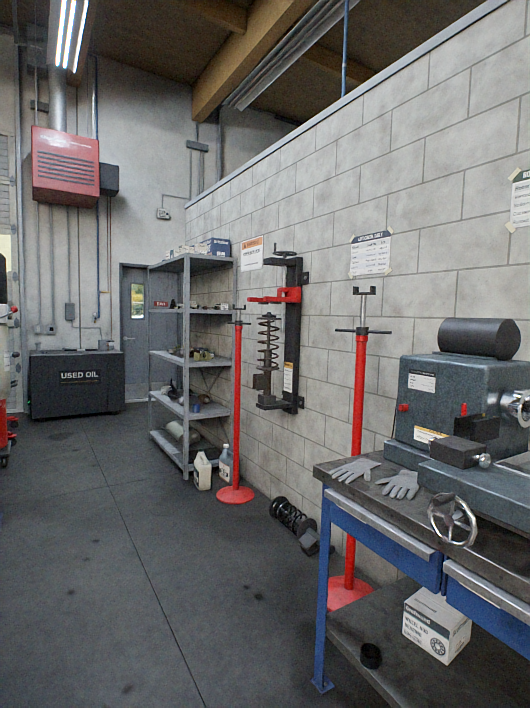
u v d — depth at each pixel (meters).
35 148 4.504
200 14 4.313
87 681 1.471
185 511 2.787
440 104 1.674
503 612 0.846
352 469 1.333
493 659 1.304
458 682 1.217
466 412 1.179
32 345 5.349
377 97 1.975
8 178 4.972
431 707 1.136
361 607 1.534
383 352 1.993
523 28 1.380
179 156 6.122
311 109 6.720
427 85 1.725
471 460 0.981
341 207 2.229
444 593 0.993
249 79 4.650
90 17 4.019
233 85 5.190
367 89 2.018
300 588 2.023
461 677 1.235
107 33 4.972
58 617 1.779
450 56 1.626
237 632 1.728
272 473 2.965
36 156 4.517
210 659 1.586
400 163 1.866
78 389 5.045
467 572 0.897
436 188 1.705
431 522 0.910
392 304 1.934
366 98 2.039
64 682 1.463
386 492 1.177
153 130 5.883
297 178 2.585
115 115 5.595
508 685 1.209
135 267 6.071
